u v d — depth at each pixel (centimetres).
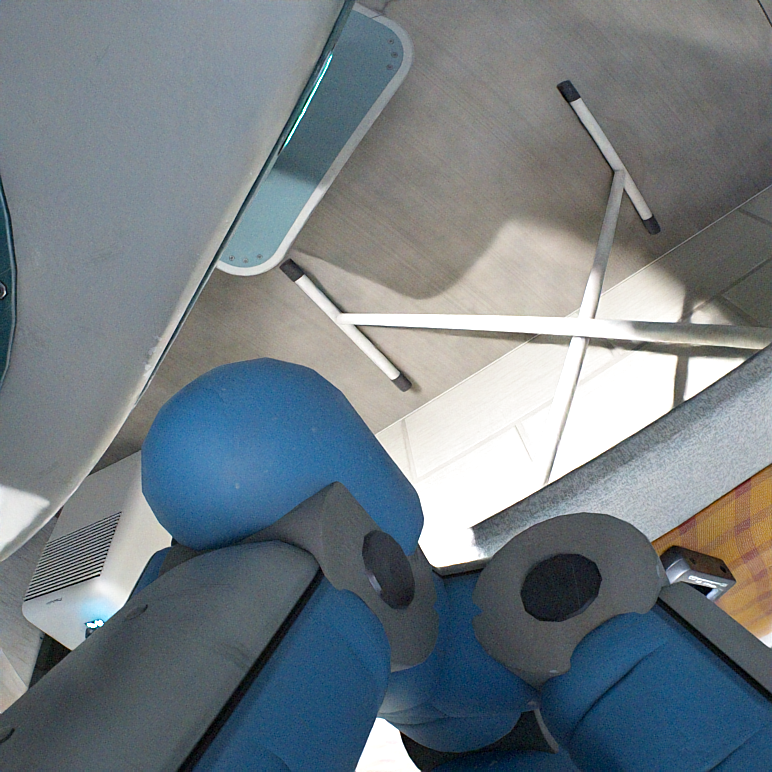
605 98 96.2
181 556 5.4
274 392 5.4
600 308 116.1
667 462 27.0
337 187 102.0
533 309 119.7
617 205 93.6
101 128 10.4
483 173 103.1
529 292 117.5
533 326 70.6
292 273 107.3
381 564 5.2
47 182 10.9
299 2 9.6
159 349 13.7
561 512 28.3
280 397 5.4
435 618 5.7
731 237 104.8
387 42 67.2
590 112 97.7
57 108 10.0
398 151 99.4
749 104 97.2
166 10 9.2
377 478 5.8
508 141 100.0
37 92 9.7
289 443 5.2
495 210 107.3
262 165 12.5
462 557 29.9
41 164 10.6
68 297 12.4
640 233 112.4
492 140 99.7
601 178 105.3
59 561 100.3
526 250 112.4
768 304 86.3
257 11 9.6
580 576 5.6
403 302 116.0
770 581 35.5
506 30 88.0
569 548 6.0
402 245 109.5
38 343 12.9
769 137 101.4
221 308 112.3
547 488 29.9
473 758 6.8
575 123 98.8
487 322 77.6
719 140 101.7
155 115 10.5
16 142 10.2
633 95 96.0
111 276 12.3
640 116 98.5
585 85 94.7
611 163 101.8
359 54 67.8
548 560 5.9
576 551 5.9
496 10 85.7
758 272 93.0
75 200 11.2
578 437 94.2
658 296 107.0
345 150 75.3
